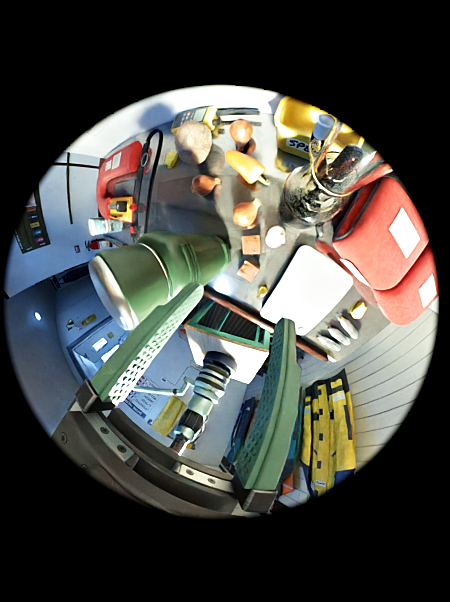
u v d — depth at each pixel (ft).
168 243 0.348
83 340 3.660
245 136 0.262
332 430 0.717
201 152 0.362
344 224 0.345
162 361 4.880
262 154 0.355
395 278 0.193
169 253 0.349
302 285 0.701
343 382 1.123
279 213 0.563
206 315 5.597
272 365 0.181
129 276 0.245
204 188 0.542
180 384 4.363
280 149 0.292
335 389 1.162
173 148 0.435
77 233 1.942
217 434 3.010
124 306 0.244
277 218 0.588
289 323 0.218
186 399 3.917
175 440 0.548
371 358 0.941
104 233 1.463
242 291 1.005
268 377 0.171
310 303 0.735
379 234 0.176
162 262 0.349
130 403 2.814
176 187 0.673
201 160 0.433
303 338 0.979
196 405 0.953
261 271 0.840
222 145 0.375
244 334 5.240
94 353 4.642
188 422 0.728
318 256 0.554
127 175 0.668
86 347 3.913
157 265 0.330
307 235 0.559
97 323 4.518
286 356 0.167
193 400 1.017
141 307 0.292
